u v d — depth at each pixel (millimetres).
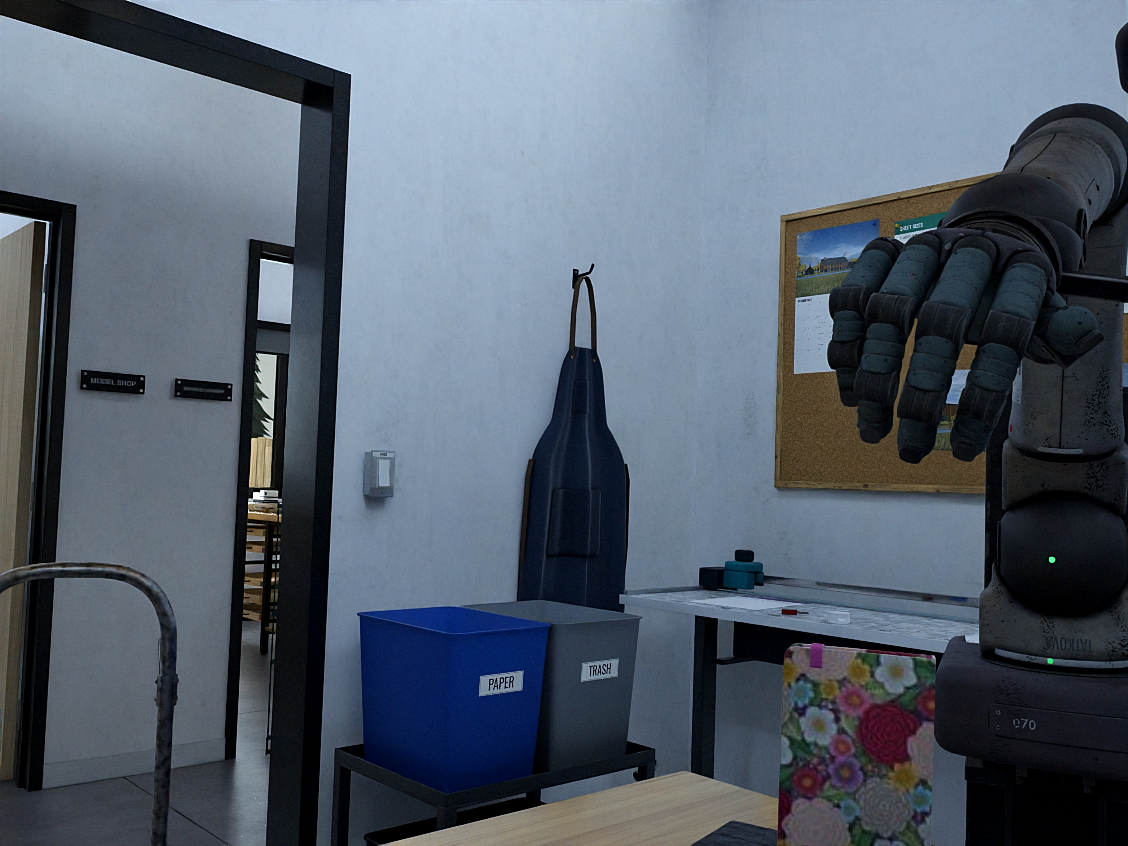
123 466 4050
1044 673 907
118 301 4047
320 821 2486
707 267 3449
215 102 4325
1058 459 906
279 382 9611
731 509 3314
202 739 4245
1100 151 740
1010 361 372
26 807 3621
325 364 2501
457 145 2793
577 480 3003
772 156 3278
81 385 3934
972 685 915
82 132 3967
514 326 2918
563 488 3002
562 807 911
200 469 4257
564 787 3017
